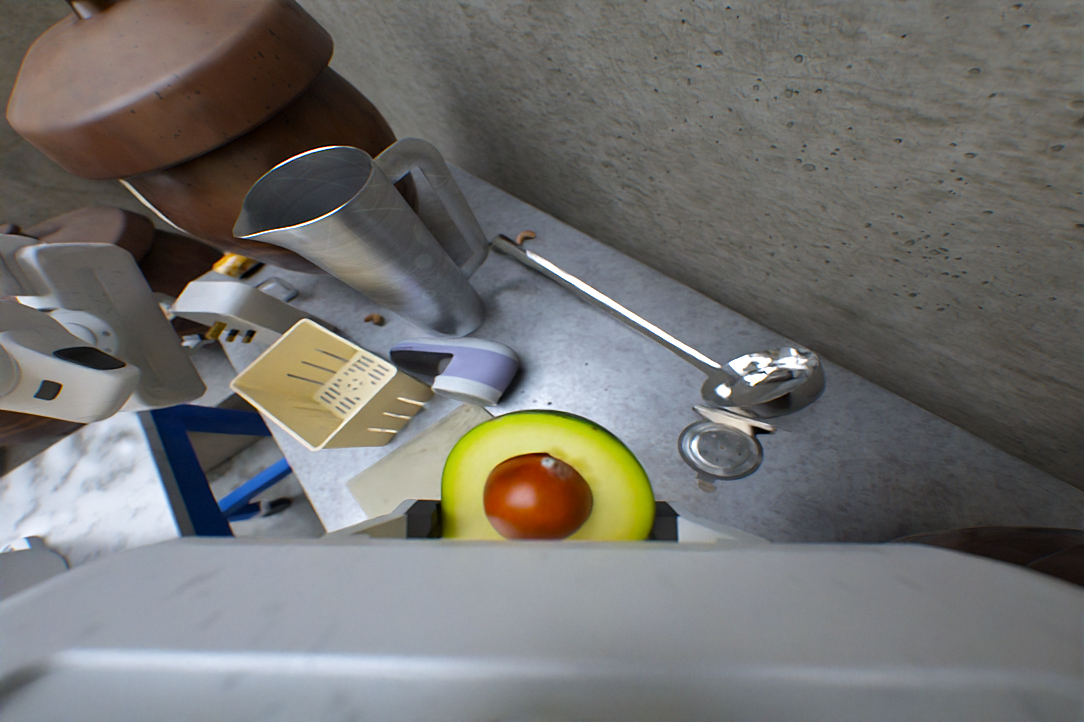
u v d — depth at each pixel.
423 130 0.623
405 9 0.379
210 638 0.054
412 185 0.387
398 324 0.410
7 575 0.338
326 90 0.278
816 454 0.265
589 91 0.298
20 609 0.061
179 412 0.494
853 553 0.078
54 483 0.421
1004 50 0.139
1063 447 0.263
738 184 0.271
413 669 0.050
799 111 0.204
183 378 0.354
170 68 0.206
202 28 0.212
